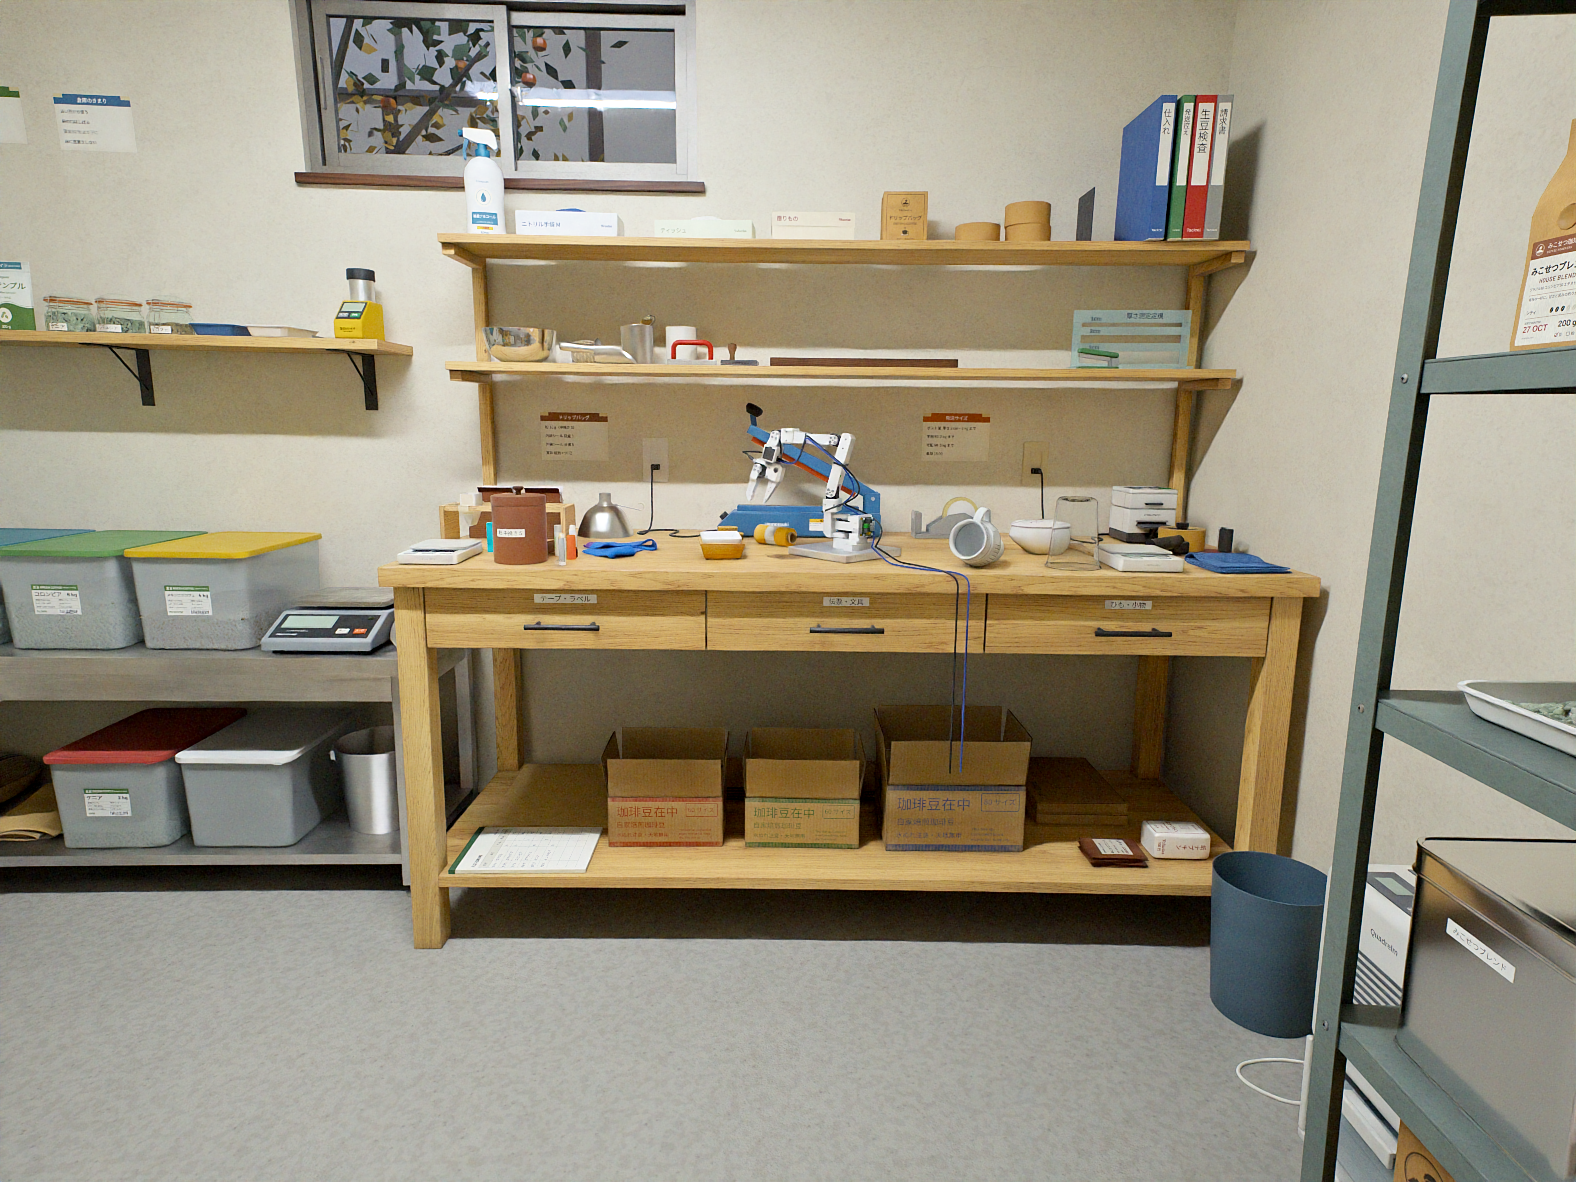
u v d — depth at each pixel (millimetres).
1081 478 2534
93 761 2209
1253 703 1972
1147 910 2229
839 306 2453
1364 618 1042
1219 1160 1494
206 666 2127
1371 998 1340
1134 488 2337
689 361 2241
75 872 2379
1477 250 1513
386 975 1943
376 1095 1609
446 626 1909
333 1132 1530
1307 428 1972
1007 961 2010
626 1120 1552
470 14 2374
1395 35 1731
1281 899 1918
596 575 1867
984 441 2515
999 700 2646
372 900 2237
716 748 2310
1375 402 1753
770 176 2396
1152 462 2527
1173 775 2614
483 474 2494
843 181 2398
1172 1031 1796
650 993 1884
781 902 2236
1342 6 1896
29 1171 1467
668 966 1975
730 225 2213
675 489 2539
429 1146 1500
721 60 2348
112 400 2497
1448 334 1571
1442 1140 934
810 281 2442
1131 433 2513
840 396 2494
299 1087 1630
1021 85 2359
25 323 2344
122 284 2445
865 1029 1782
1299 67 2042
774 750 2314
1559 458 1350
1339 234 1878
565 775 2549
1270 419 2120
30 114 2375
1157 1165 1480
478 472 2530
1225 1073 1687
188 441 2516
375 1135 1523
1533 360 826
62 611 2163
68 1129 1547
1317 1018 1132
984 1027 1794
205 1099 1606
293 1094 1614
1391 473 1000
